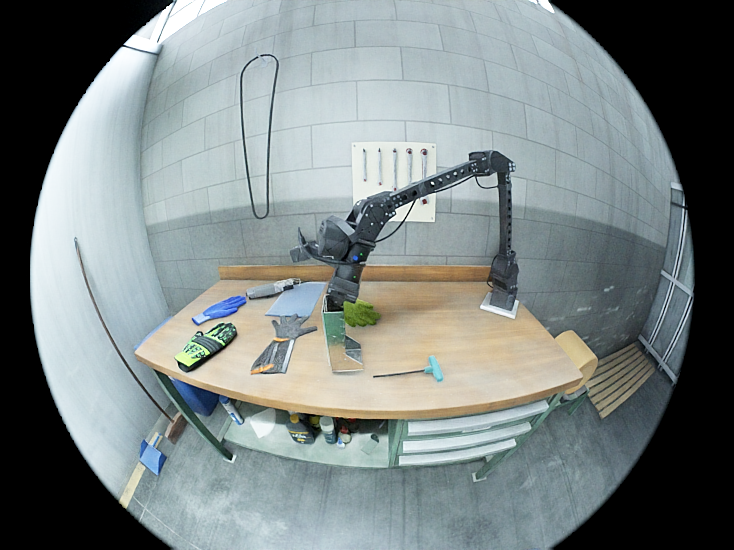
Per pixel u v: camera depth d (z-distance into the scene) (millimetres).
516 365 497
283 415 1070
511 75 603
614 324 1078
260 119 801
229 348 604
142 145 811
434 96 722
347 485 821
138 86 511
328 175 899
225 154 868
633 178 603
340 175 896
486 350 573
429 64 655
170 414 1028
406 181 873
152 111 715
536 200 846
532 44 453
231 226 1015
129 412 690
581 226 850
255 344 631
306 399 455
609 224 801
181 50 529
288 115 794
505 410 469
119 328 800
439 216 933
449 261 1009
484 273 988
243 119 757
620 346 1178
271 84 727
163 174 903
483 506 581
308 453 862
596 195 758
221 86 712
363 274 1036
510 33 459
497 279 732
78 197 398
